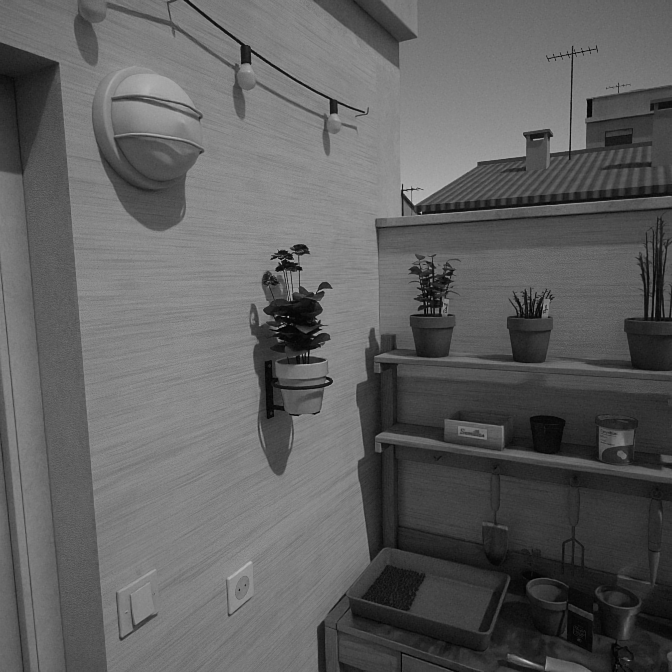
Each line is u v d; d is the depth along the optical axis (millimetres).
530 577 1628
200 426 1120
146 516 1005
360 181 1701
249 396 1257
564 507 1631
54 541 972
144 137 875
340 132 1580
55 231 875
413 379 1822
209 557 1159
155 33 982
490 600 1599
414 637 1451
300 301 1168
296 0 1362
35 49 793
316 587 1556
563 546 1586
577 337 1560
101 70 889
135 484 980
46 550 959
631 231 1465
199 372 1112
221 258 1157
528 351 1473
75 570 954
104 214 904
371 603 1506
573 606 1404
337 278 1596
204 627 1153
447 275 1626
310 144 1443
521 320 1460
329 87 1517
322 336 1239
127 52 931
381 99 1810
